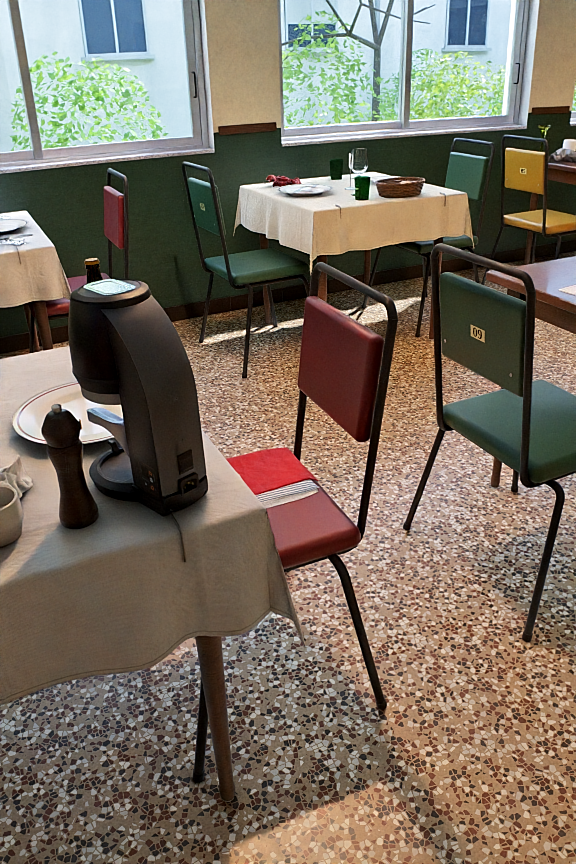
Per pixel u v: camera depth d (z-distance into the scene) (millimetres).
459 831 1320
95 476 1051
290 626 1830
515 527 2179
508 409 1880
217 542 991
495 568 2009
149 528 970
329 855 1288
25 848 1309
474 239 3654
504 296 1496
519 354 1499
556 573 1980
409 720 1555
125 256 2895
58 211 3463
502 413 1860
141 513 1003
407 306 4106
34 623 913
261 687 1653
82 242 3580
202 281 3966
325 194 3273
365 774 1439
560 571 1987
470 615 1844
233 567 1010
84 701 1626
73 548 934
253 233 3979
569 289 1882
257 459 1672
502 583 1951
